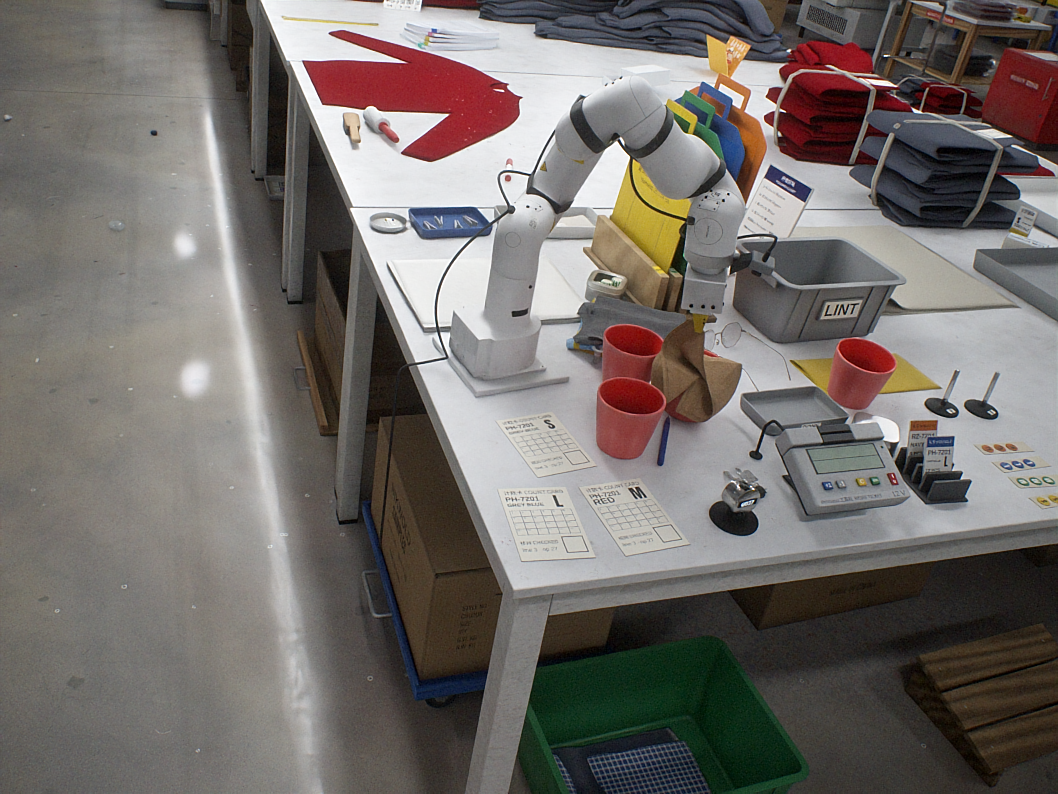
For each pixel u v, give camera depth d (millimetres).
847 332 1956
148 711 2010
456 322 1661
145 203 4200
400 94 3022
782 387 1761
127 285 3554
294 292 3574
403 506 2112
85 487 2578
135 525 2479
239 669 2134
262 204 4359
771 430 1605
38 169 4363
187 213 4169
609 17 4082
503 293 1600
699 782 2026
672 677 2114
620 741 2094
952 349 1992
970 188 2591
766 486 1488
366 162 2484
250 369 3180
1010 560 2840
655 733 2124
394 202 2277
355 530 2575
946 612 2607
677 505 1417
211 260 3817
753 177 1813
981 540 1516
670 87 3599
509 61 3617
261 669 2142
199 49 6439
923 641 2499
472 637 2001
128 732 1961
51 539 2397
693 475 1488
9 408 2828
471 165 2570
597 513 1375
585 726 2079
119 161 4572
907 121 2614
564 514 1363
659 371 1587
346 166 2440
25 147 4567
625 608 2458
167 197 4286
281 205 4378
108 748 1924
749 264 1474
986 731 2151
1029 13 9769
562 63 3701
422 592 1971
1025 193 3005
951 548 1502
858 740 2194
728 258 1467
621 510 1388
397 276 1914
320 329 3212
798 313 1870
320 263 3151
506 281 1589
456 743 2044
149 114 5198
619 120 1418
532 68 3571
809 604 2473
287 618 2279
